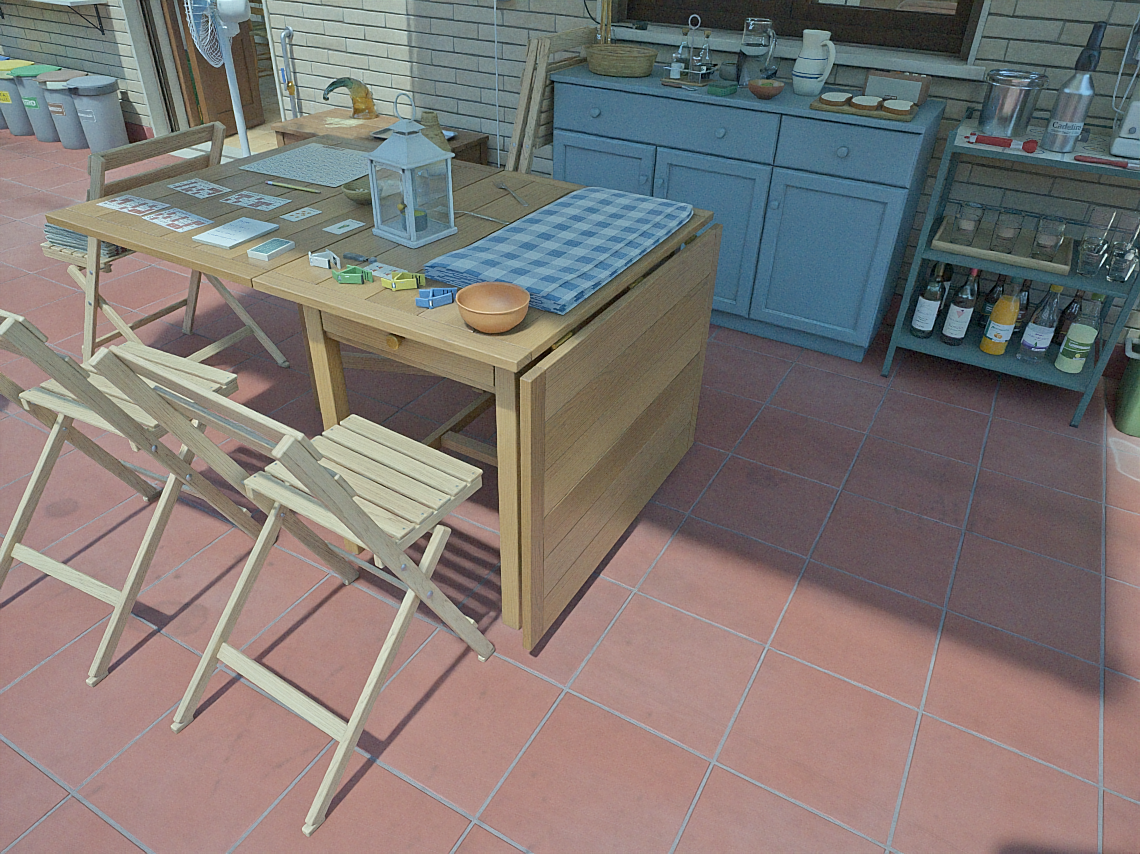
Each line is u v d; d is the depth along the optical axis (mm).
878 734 1604
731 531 2106
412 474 1519
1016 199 2734
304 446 1053
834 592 1929
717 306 3017
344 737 1410
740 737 1589
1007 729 1622
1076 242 2676
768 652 1770
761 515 2162
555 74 2888
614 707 1640
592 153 2984
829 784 1510
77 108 4616
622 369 1670
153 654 1719
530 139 3013
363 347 1615
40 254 3506
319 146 2350
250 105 5314
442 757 1535
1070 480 2333
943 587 1954
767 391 2706
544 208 1901
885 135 2451
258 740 1554
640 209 1903
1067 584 1974
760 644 1790
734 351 2937
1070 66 2488
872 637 1815
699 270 1919
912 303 2997
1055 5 2436
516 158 3098
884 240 2600
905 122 2411
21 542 1995
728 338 3022
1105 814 1476
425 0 3505
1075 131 2285
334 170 2157
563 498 1597
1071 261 2531
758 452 2407
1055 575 2000
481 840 1403
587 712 1628
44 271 3358
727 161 2735
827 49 2804
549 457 1478
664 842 1409
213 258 1640
